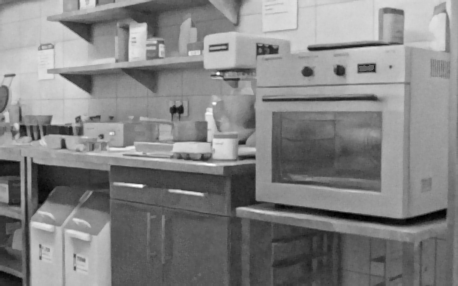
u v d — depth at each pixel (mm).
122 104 3874
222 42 2616
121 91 3877
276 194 2261
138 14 3535
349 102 2041
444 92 2125
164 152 2753
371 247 2713
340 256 2823
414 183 1979
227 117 2637
